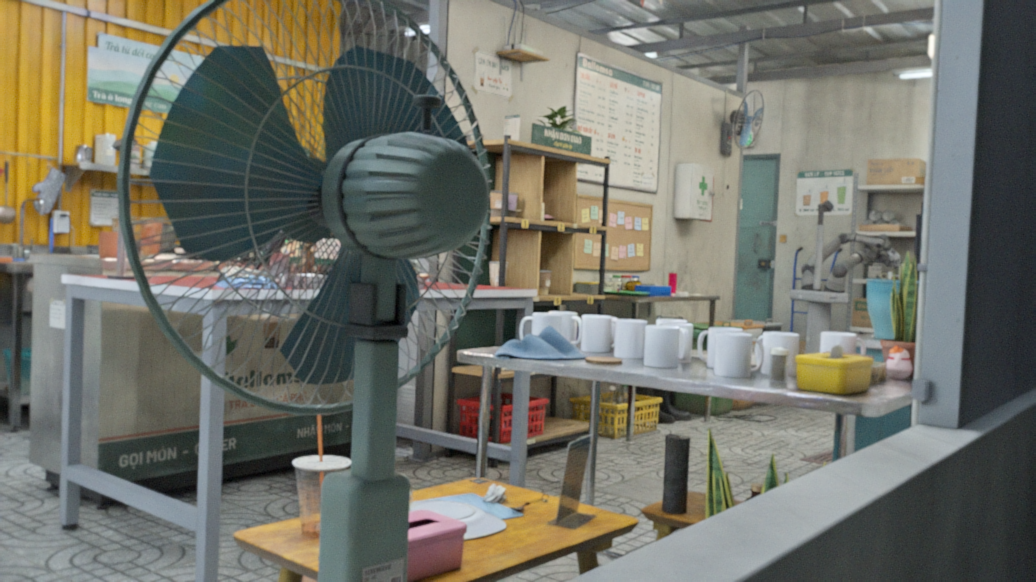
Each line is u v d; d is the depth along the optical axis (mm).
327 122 853
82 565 2782
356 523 843
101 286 2918
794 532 867
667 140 6080
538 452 4660
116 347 3318
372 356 853
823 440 5322
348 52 938
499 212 4350
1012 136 1721
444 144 791
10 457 4097
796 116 8390
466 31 4447
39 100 5270
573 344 2597
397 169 778
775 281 8512
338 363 927
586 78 5267
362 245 837
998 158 1631
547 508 1793
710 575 737
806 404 1813
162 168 798
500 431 4339
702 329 5994
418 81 996
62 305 3436
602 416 5148
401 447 4641
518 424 3603
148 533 3111
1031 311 1996
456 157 791
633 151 5723
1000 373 1755
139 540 3035
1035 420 1865
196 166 775
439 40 4301
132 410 3380
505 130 4509
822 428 5722
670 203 6160
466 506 1695
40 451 3545
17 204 5185
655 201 5998
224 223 843
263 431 3849
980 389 1617
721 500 1519
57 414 3463
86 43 5450
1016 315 1856
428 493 1867
